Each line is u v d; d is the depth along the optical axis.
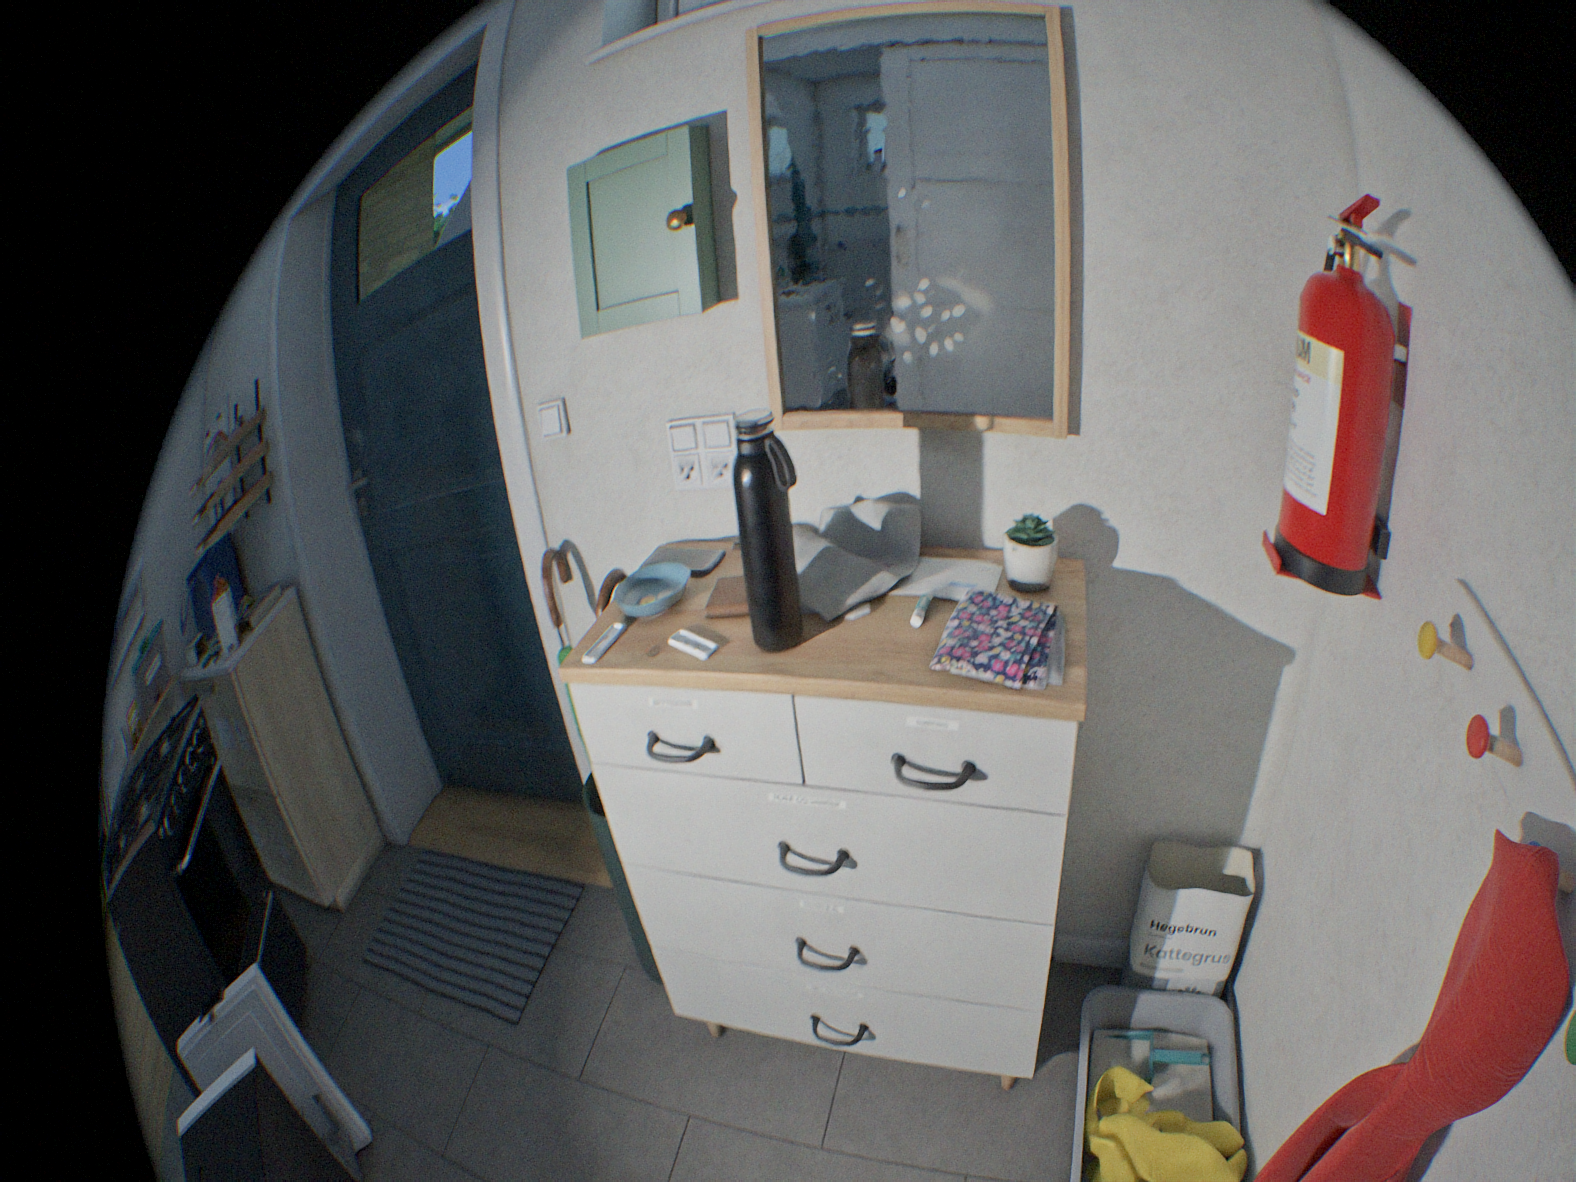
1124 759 1.408
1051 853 1.072
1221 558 1.133
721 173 0.896
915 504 1.202
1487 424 0.501
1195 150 0.744
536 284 1.029
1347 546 0.815
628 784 1.165
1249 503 1.064
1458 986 0.469
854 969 1.314
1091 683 1.330
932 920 1.201
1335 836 1.037
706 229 0.933
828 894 1.215
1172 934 1.446
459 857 2.055
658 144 0.807
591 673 1.039
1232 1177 1.150
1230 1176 1.152
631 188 0.862
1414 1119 0.534
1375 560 0.880
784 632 1.002
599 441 1.217
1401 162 0.486
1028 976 1.235
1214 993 1.527
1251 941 1.460
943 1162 1.436
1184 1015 1.530
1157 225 0.841
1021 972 1.233
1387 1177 0.607
